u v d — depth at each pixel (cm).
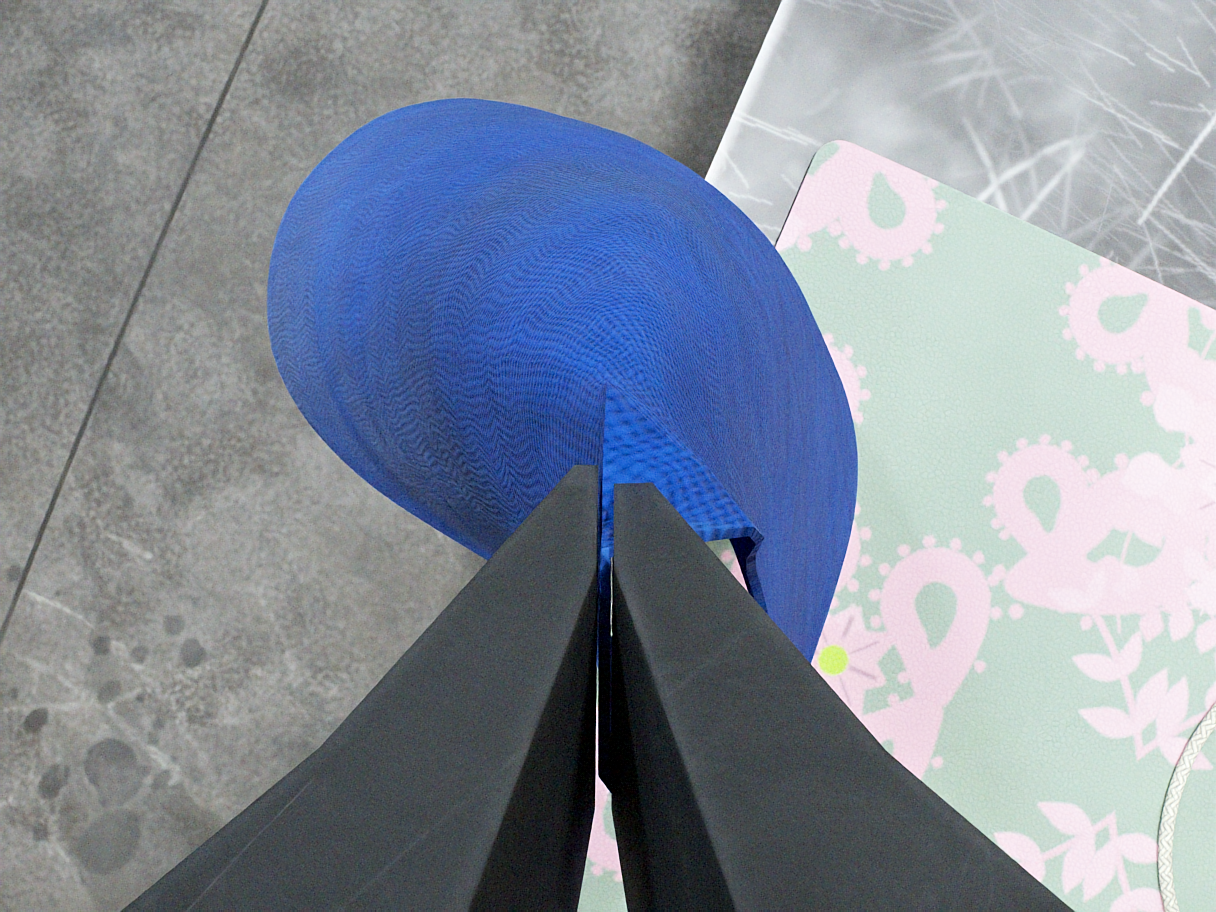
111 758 128.0
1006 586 36.5
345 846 8.3
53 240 127.6
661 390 13.6
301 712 127.8
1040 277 36.4
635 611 10.5
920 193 36.5
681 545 11.3
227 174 127.3
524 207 19.3
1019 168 36.9
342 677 127.7
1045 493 36.5
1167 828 36.3
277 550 127.8
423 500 26.8
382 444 25.5
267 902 7.9
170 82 127.4
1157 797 36.6
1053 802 36.6
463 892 8.0
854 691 36.6
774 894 8.0
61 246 127.6
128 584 127.9
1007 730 36.6
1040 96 36.9
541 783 9.7
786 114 37.0
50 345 127.7
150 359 127.6
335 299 25.4
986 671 36.6
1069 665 36.5
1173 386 36.4
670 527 11.6
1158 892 36.6
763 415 19.0
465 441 18.5
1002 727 36.6
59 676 128.2
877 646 36.6
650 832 10.3
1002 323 36.5
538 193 19.6
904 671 36.6
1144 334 36.4
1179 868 36.6
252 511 127.8
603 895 36.8
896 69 37.0
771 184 37.1
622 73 126.7
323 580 127.7
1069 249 36.4
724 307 18.0
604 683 11.6
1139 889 36.6
